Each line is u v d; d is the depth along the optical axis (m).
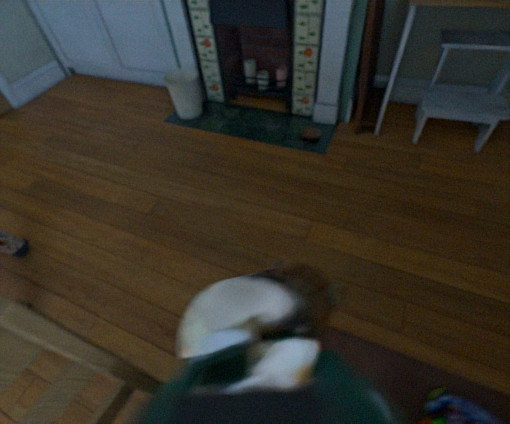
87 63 2.616
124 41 2.278
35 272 1.428
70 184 1.824
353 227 1.431
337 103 1.885
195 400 0.051
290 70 1.854
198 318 0.169
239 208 1.576
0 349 0.326
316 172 1.699
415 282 1.227
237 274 1.324
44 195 1.779
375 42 1.648
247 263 1.356
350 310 1.177
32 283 1.390
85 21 2.294
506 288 1.177
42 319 0.354
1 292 1.373
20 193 1.810
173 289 1.305
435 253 1.304
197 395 0.053
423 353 1.055
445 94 1.648
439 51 1.662
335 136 1.895
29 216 1.676
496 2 1.188
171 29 1.962
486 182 1.538
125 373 0.495
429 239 1.352
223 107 2.230
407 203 1.497
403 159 1.704
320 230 1.437
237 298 0.161
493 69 1.734
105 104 2.431
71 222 1.618
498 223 1.373
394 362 0.385
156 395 0.118
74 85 2.710
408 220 1.430
